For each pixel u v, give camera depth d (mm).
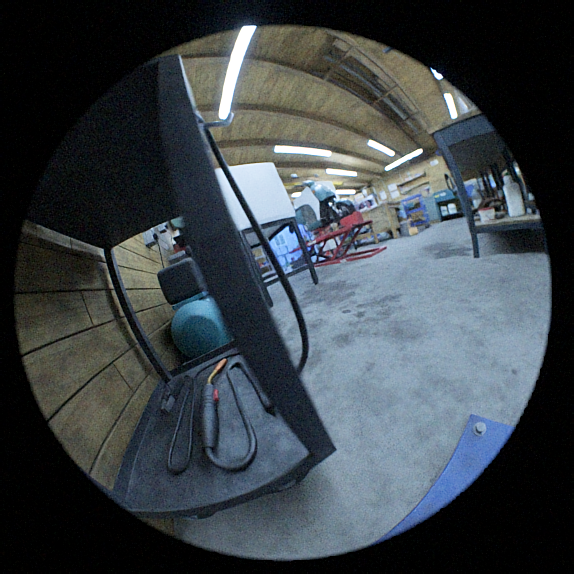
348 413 244
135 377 262
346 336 514
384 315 523
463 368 173
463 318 276
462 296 348
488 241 540
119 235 272
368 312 600
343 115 1352
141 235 631
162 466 101
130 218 249
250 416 190
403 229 2474
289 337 681
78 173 64
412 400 196
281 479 82
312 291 1301
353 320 596
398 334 391
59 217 82
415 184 3210
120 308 318
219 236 63
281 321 911
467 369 164
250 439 142
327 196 2063
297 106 1132
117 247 373
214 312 529
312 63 487
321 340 558
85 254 203
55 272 103
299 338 639
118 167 117
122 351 260
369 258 1741
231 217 65
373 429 187
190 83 455
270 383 75
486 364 135
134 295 425
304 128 1595
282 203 1306
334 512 75
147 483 65
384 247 1940
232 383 273
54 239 97
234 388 256
